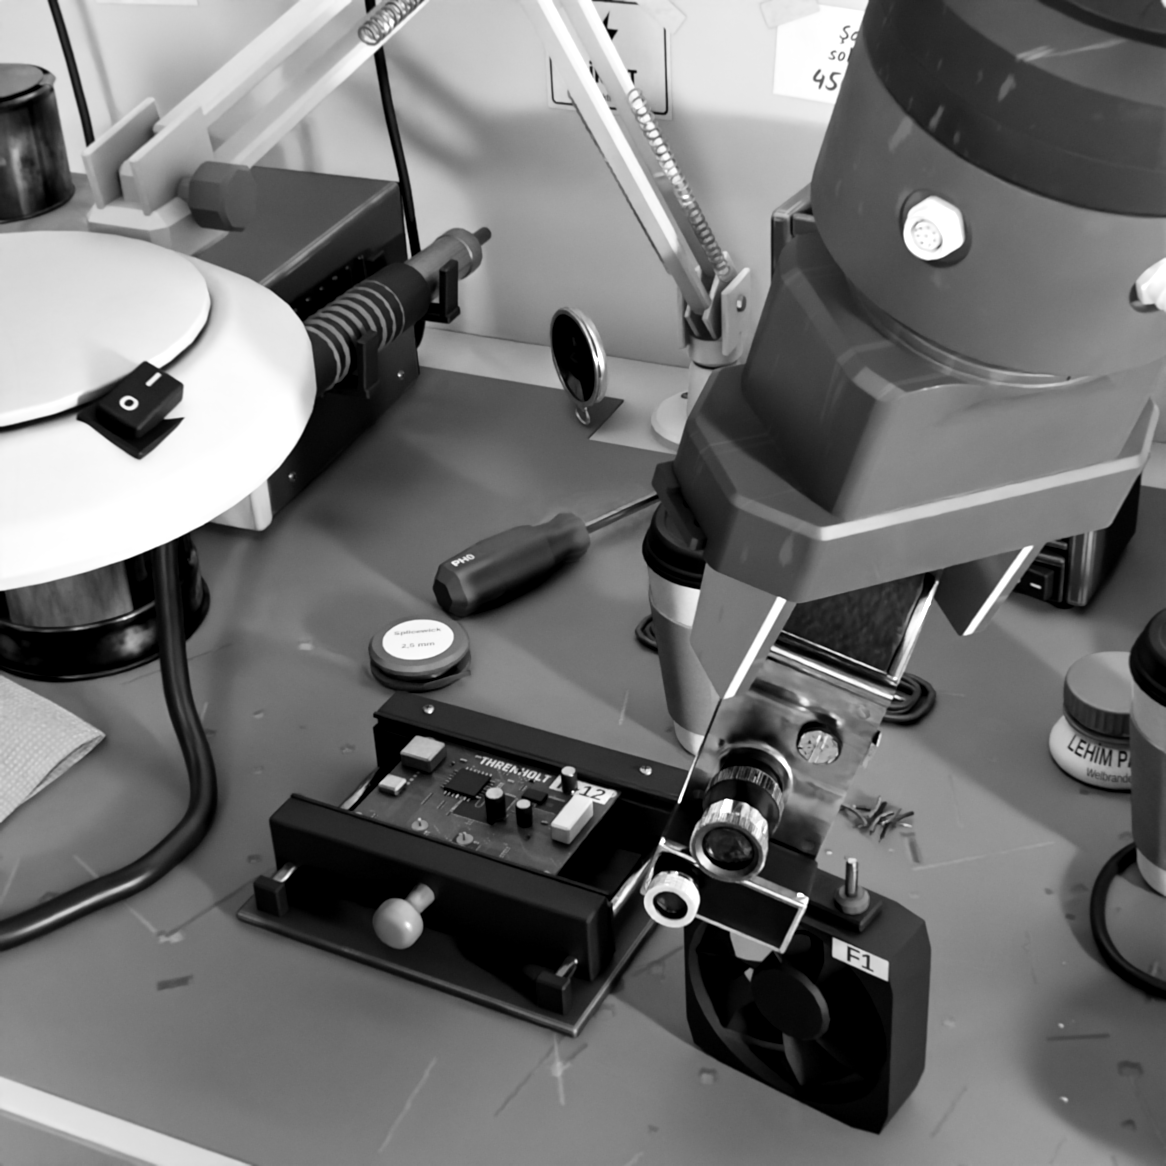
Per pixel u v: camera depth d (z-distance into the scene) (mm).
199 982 740
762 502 440
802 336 430
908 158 380
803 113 1048
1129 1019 700
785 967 652
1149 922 741
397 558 991
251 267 989
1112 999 708
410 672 884
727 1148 660
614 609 941
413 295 1014
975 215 376
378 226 1067
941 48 363
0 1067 708
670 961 736
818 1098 671
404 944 721
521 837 751
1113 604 923
